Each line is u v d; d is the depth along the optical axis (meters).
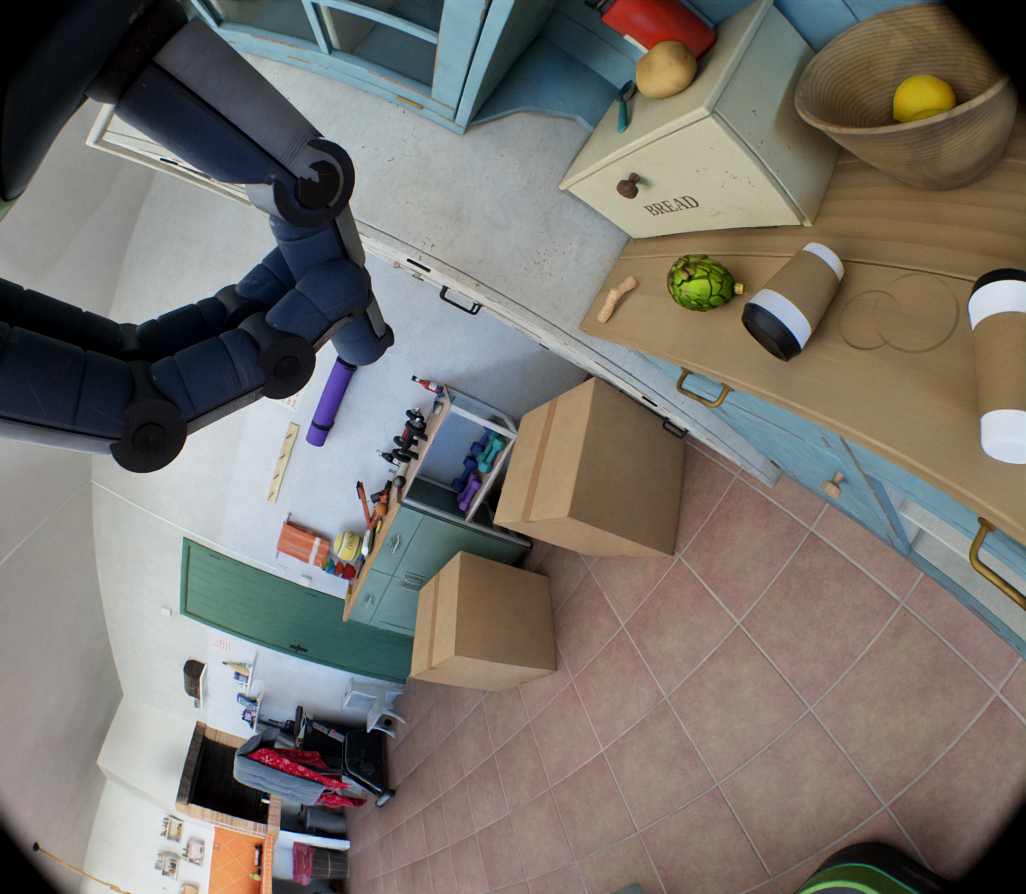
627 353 0.786
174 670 2.557
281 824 2.821
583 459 1.224
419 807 1.983
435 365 2.091
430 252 0.629
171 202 1.351
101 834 1.218
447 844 1.556
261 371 0.073
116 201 1.074
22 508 1.045
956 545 0.338
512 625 1.653
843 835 0.389
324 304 0.078
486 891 1.138
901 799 0.330
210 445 1.945
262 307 0.085
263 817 2.740
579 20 0.372
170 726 2.656
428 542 2.040
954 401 0.148
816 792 0.524
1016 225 0.086
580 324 0.726
